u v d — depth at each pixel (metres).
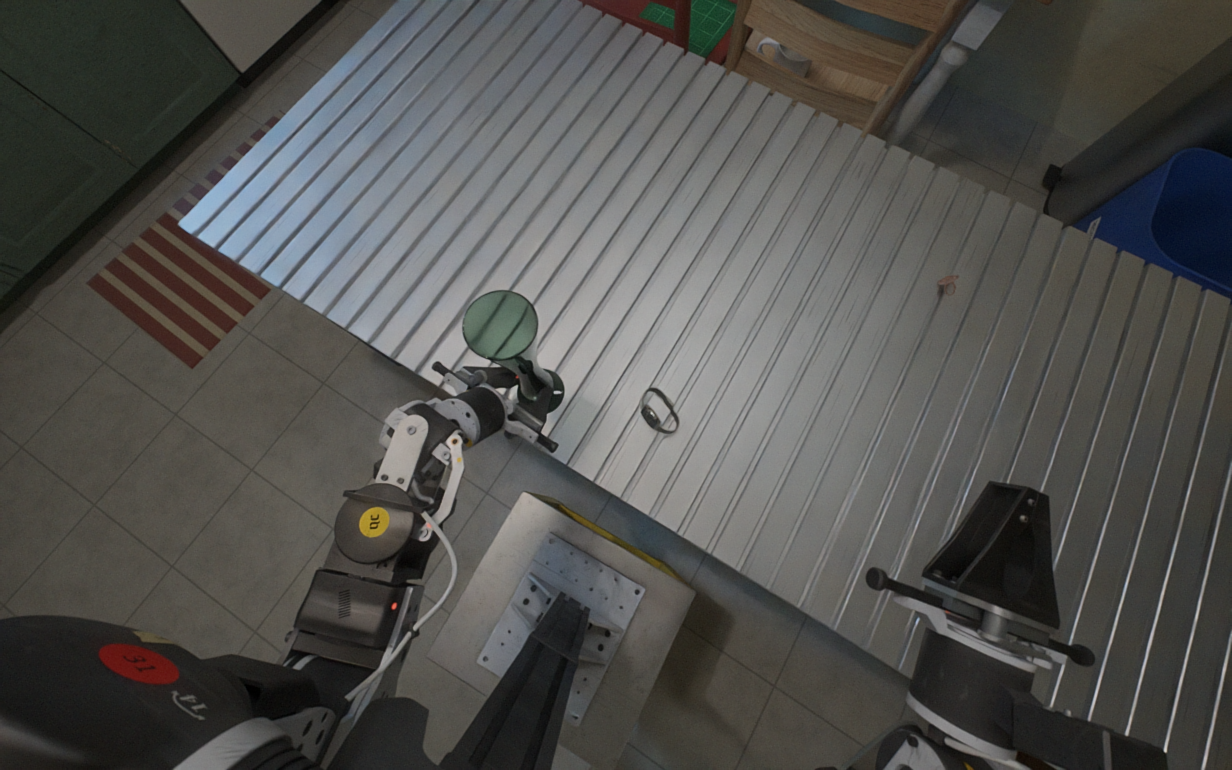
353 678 0.362
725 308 0.711
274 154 0.787
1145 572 0.613
